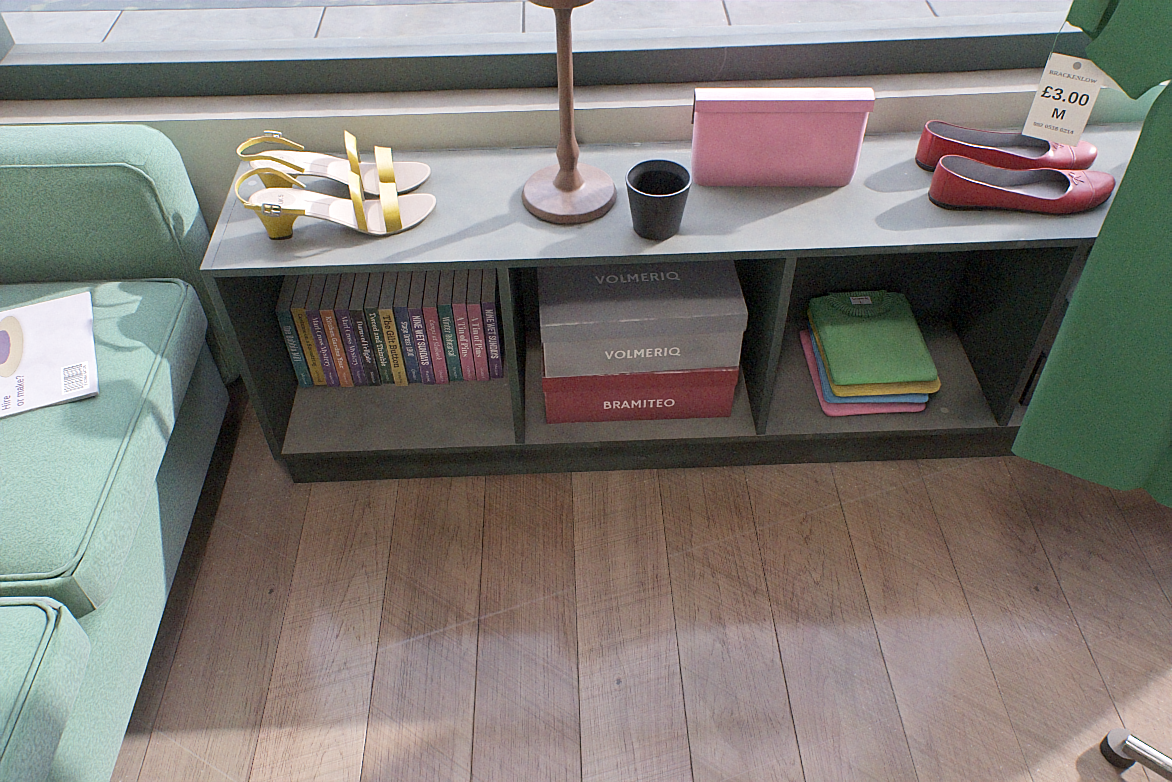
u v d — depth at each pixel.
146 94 1.509
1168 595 1.504
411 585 1.535
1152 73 0.713
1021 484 1.656
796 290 1.728
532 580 1.537
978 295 1.653
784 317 1.404
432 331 1.594
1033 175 1.392
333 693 1.411
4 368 1.261
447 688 1.413
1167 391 0.864
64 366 1.262
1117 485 0.956
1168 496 0.936
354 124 1.485
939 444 1.669
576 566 1.554
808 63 1.510
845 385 1.575
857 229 1.341
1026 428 0.970
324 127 1.487
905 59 1.512
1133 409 0.892
